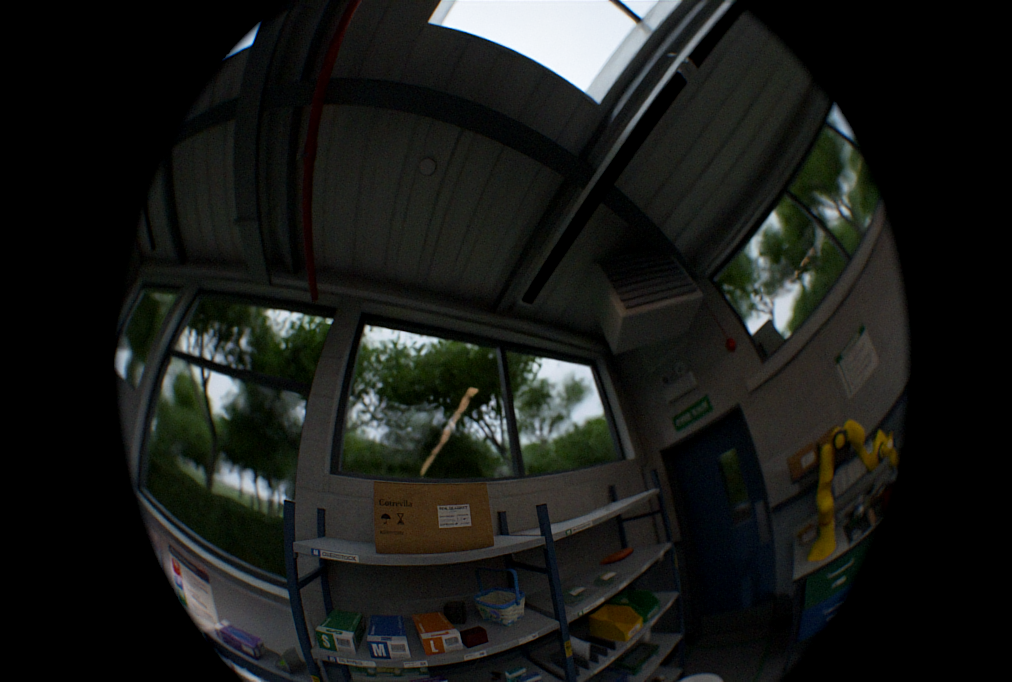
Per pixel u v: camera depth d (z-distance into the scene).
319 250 1.143
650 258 1.450
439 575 0.774
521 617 0.587
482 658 0.567
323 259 1.211
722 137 0.753
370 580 0.615
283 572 1.786
